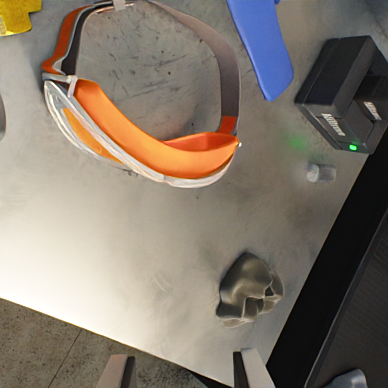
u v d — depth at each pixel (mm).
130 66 395
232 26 451
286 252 560
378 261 680
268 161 514
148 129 416
